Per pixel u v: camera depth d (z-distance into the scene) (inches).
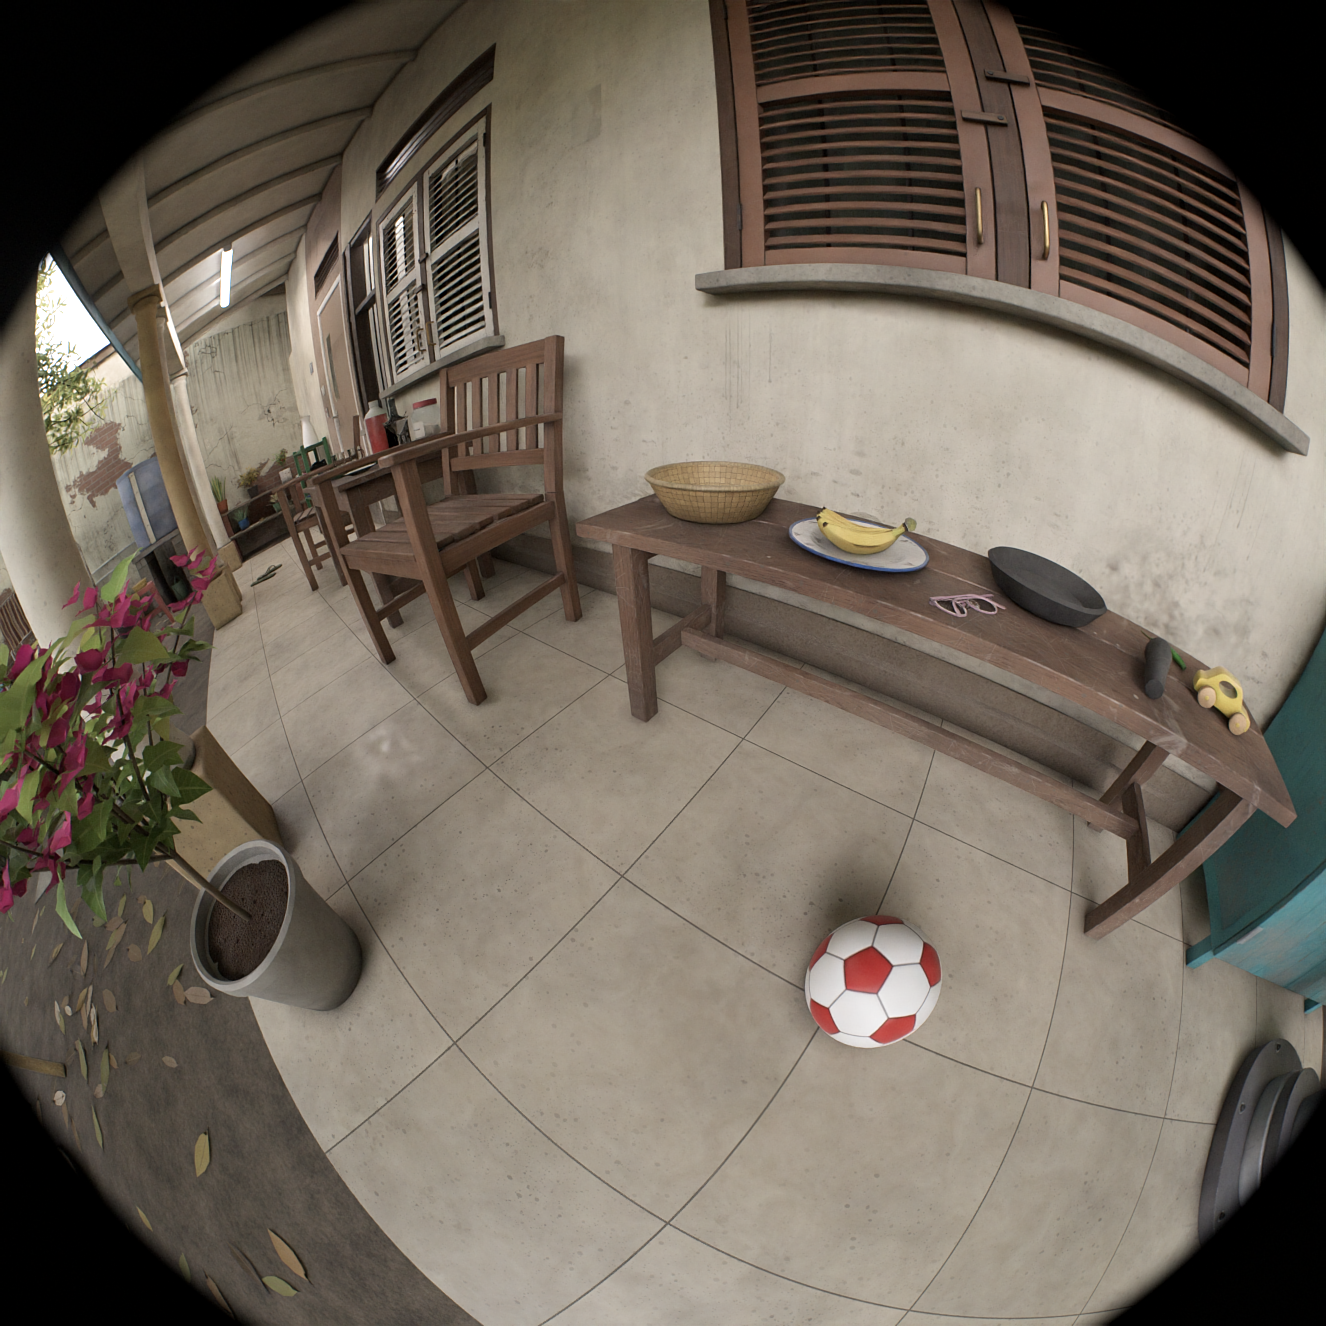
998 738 33.51
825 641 41.16
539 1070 16.75
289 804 29.82
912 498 28.52
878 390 25.02
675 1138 13.98
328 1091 12.64
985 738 34.51
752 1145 13.42
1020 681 29.83
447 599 33.32
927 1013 14.05
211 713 40.53
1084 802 20.61
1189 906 15.83
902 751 34.10
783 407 30.46
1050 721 28.98
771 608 43.11
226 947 12.48
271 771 32.82
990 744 33.87
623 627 32.48
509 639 49.77
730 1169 12.39
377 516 107.01
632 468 43.75
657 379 35.27
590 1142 13.66
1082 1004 14.70
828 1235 8.35
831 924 23.32
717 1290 6.22
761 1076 16.53
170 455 38.75
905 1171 10.52
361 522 43.84
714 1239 9.00
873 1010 14.13
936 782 31.20
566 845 28.58
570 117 15.75
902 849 26.90
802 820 29.60
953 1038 16.15
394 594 52.67
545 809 30.98
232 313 58.98
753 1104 15.30
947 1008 17.72
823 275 19.42
